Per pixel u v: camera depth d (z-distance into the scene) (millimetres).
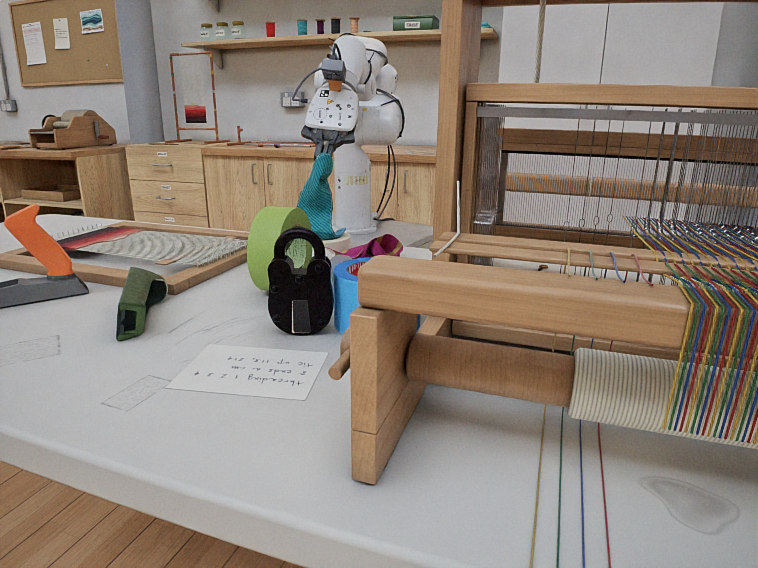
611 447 427
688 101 451
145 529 1265
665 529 339
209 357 577
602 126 2260
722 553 318
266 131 3317
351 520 349
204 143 3020
